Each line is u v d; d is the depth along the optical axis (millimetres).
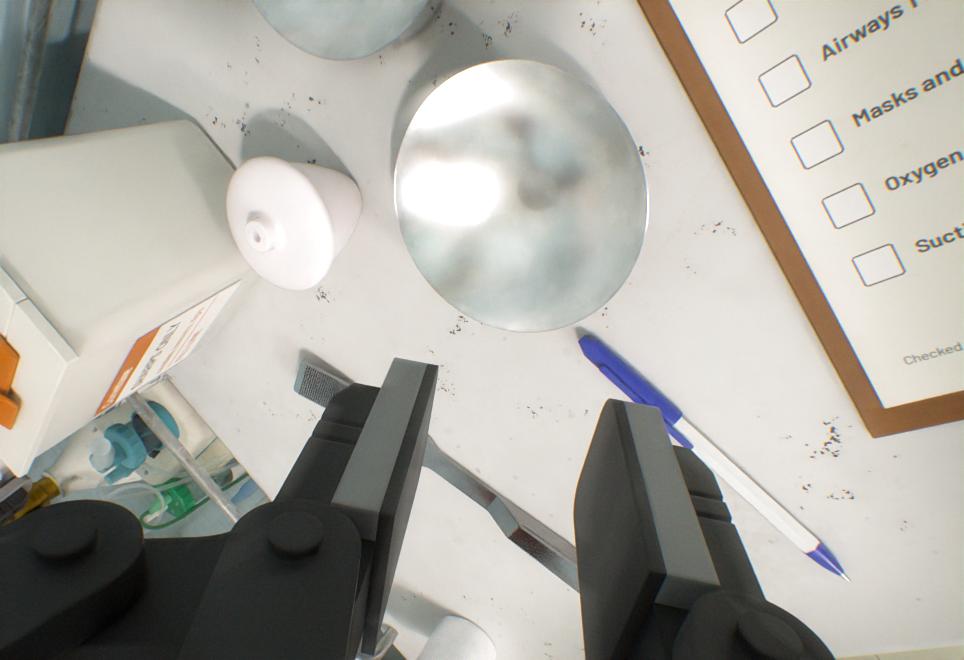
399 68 259
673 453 79
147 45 325
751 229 219
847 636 277
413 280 308
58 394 252
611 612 70
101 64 350
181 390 476
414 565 426
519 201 259
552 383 295
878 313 207
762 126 199
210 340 398
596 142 222
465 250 270
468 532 379
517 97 227
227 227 309
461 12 235
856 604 267
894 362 212
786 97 193
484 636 417
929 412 215
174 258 281
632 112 221
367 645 73
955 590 242
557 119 227
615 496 78
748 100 198
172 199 296
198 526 1162
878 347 212
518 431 320
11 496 353
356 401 88
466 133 245
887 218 194
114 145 289
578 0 213
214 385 448
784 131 197
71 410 295
